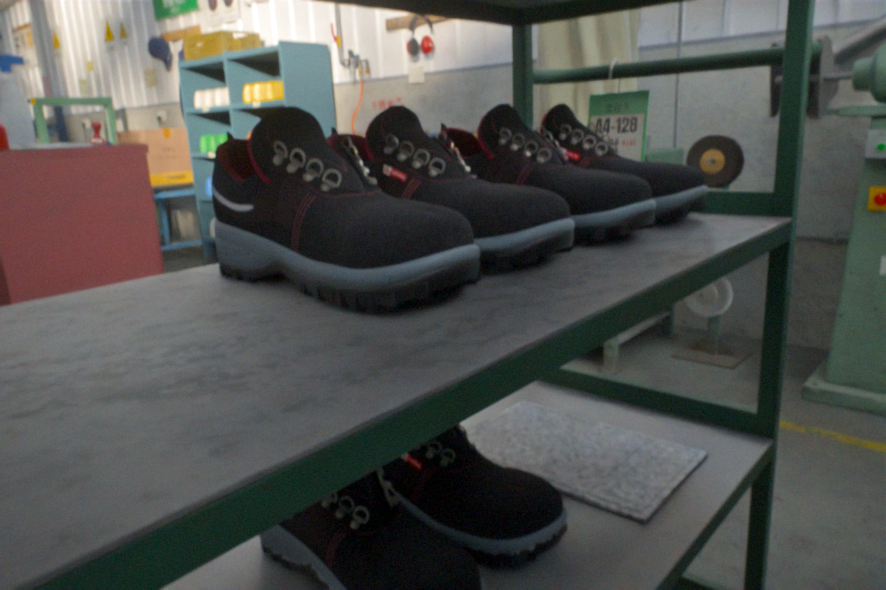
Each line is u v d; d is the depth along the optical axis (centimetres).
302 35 429.9
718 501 75.8
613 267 59.4
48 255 183.3
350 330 44.4
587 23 239.1
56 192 182.7
